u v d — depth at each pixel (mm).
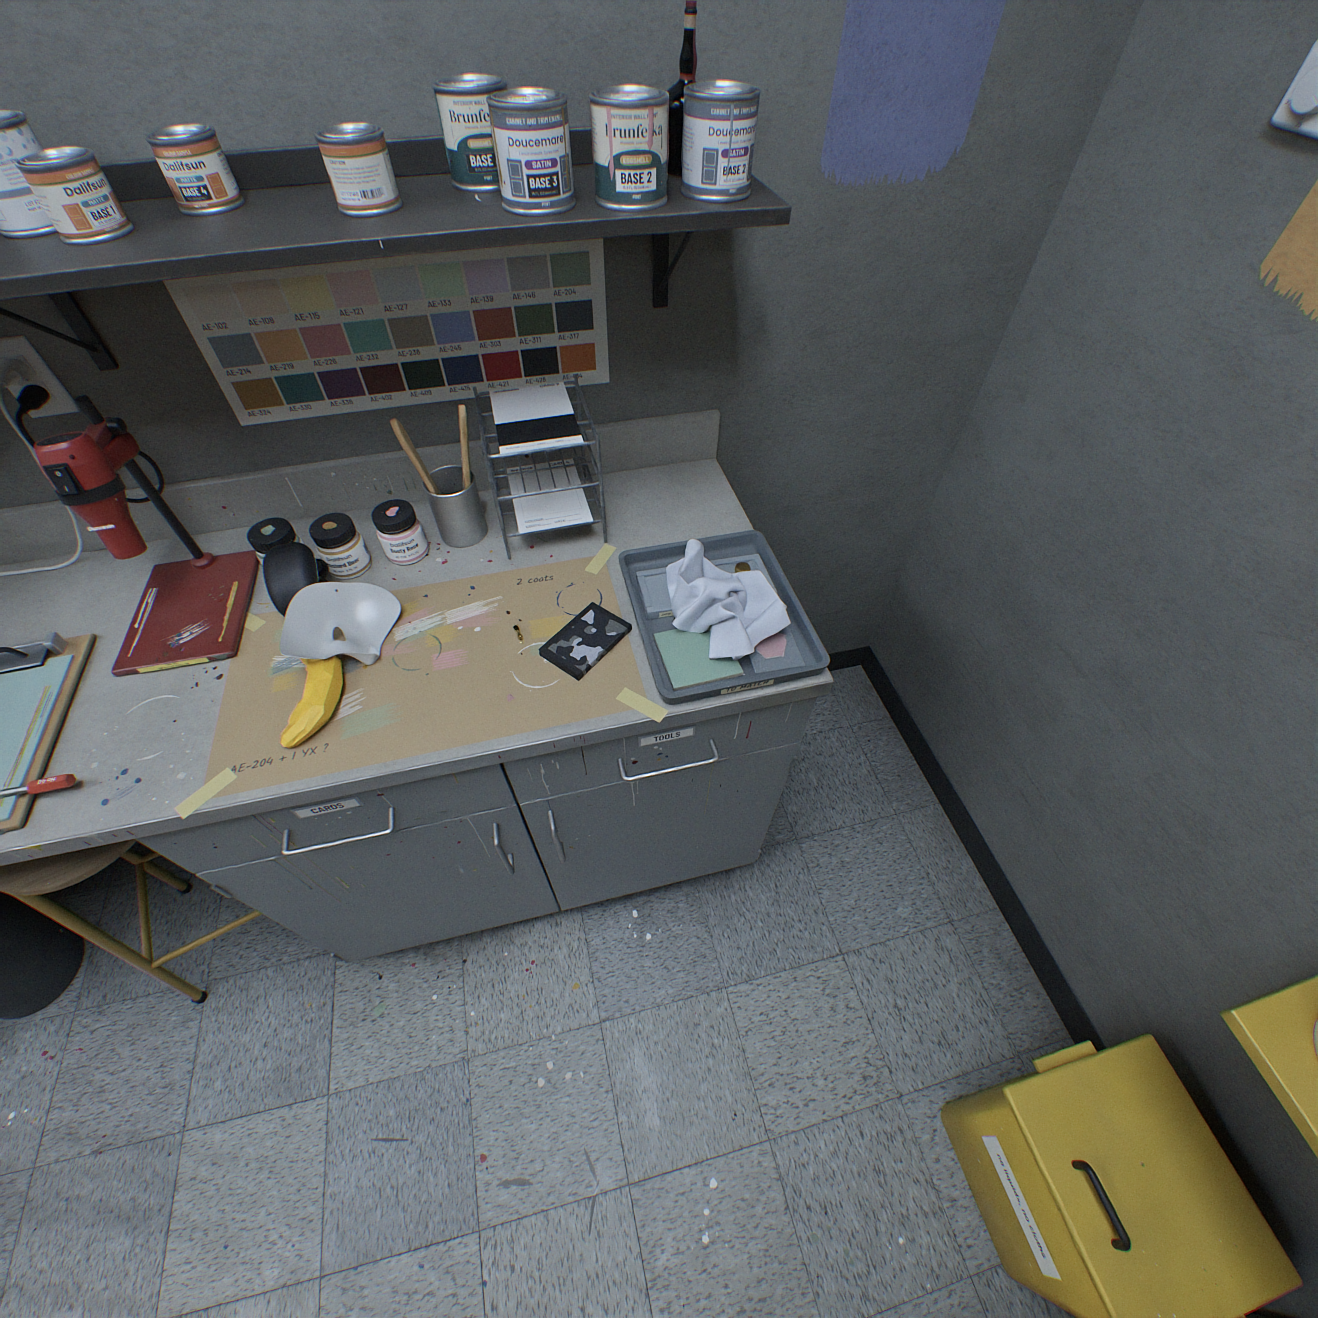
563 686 891
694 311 1031
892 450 1374
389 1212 1189
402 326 937
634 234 701
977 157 946
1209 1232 880
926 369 1230
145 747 822
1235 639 894
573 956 1492
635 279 969
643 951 1500
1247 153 757
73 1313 1081
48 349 841
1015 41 839
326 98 721
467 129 694
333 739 833
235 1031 1380
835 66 816
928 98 870
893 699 1894
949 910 1564
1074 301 1044
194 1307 1094
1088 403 1058
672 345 1067
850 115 865
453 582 1022
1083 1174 927
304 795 798
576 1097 1313
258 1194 1201
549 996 1436
